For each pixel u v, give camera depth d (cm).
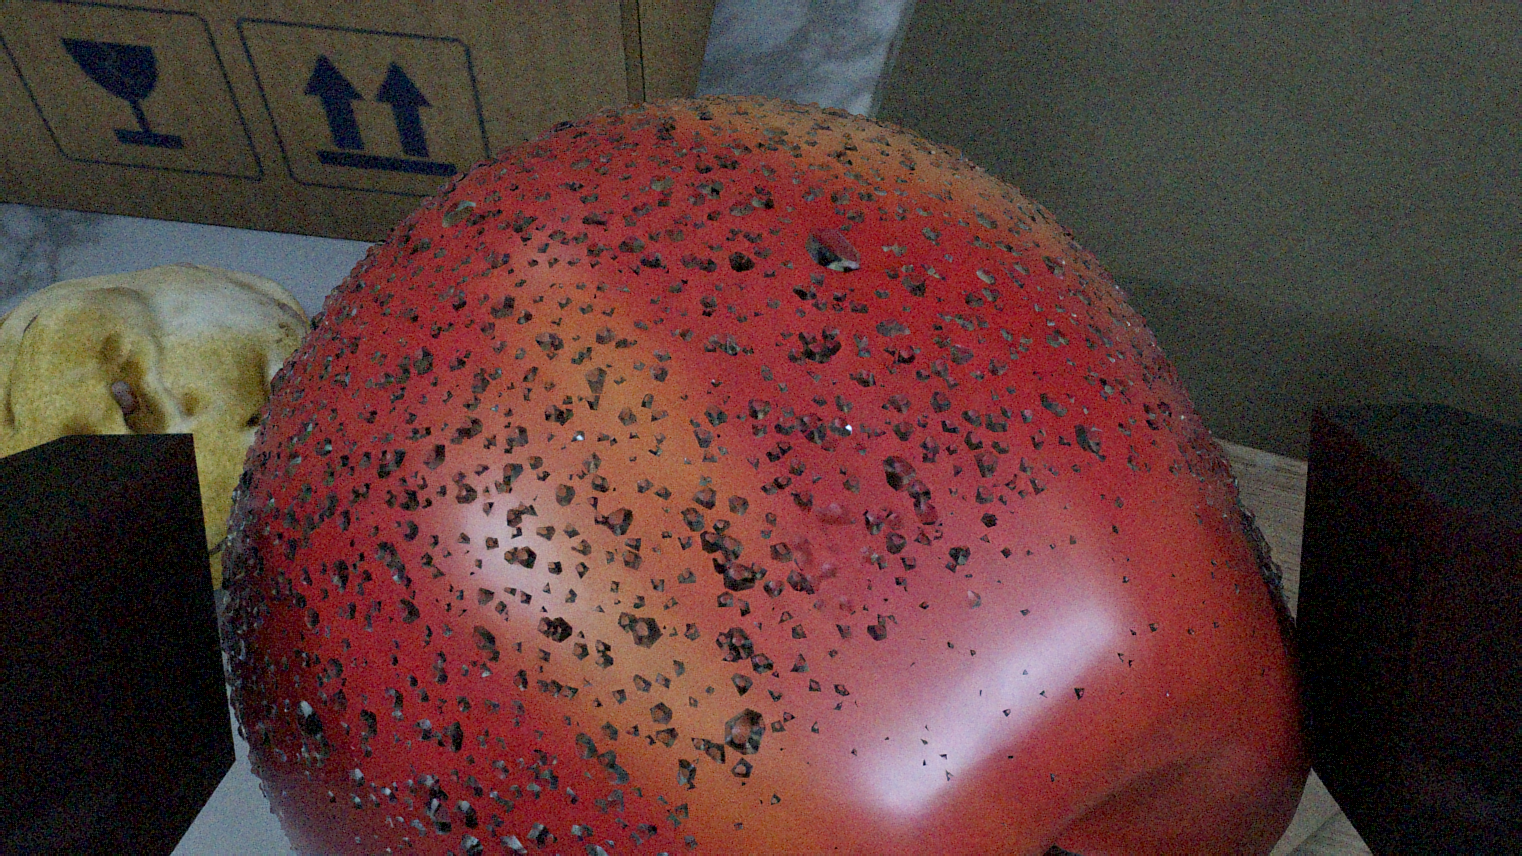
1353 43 83.0
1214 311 103.2
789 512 8.3
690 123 10.5
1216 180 93.6
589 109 35.5
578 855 8.2
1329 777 10.2
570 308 9.1
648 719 8.0
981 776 8.0
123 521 9.2
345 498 9.2
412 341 9.5
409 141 37.2
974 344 8.9
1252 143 90.5
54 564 8.4
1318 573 10.3
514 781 8.3
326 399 9.8
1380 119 86.6
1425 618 8.7
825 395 8.7
